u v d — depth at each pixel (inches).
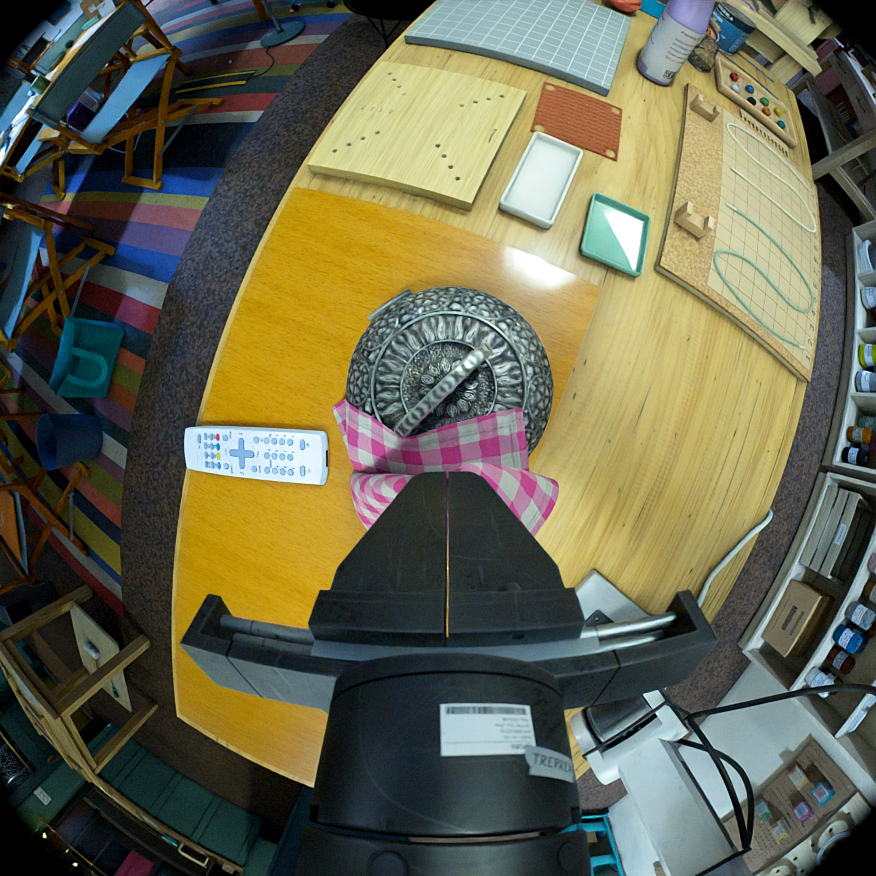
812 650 32.00
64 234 42.93
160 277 43.13
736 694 43.95
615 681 2.80
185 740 54.81
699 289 12.55
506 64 12.19
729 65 9.89
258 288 13.94
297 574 15.18
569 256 13.36
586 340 13.70
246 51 37.40
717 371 13.46
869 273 28.67
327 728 2.23
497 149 12.22
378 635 3.09
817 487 40.55
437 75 11.77
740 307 12.46
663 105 11.87
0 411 48.80
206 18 34.94
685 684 46.24
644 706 8.88
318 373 14.20
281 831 59.10
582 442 14.12
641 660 2.65
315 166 12.70
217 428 13.76
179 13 33.65
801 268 11.83
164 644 50.46
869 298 30.29
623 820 44.36
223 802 56.80
